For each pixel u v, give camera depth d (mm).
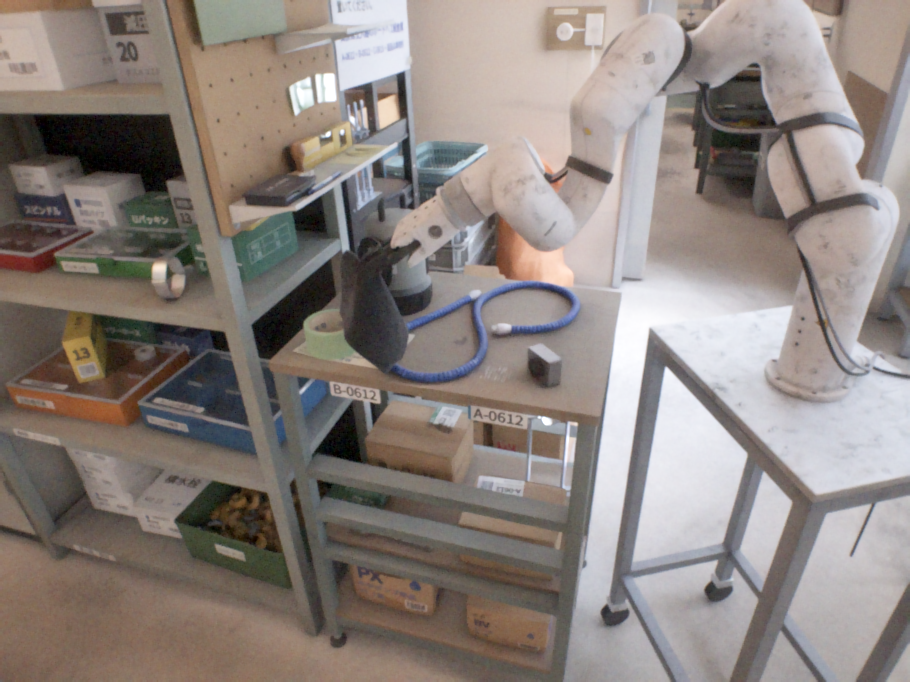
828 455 826
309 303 1657
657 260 3504
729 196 4419
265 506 1764
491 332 1165
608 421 2281
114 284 1264
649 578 1687
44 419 1549
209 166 959
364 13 1392
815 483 782
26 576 1771
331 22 1265
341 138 1288
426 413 1542
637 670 1465
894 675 1419
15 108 1014
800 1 754
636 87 783
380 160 2711
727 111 4166
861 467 803
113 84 1060
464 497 1158
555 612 1230
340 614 1480
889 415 892
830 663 1454
